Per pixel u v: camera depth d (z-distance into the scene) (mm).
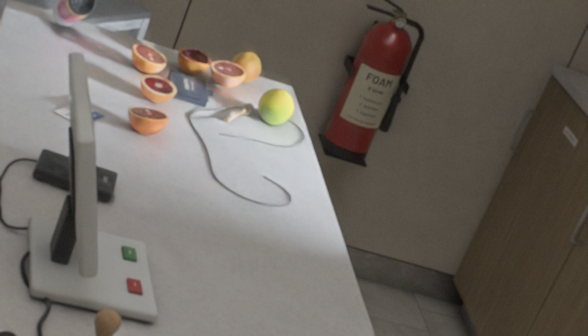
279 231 2096
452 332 4153
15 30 2483
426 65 3969
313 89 3954
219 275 1879
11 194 1866
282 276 1952
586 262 3447
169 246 1903
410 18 3896
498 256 3979
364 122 3839
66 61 2434
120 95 2379
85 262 1560
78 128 1519
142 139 2230
